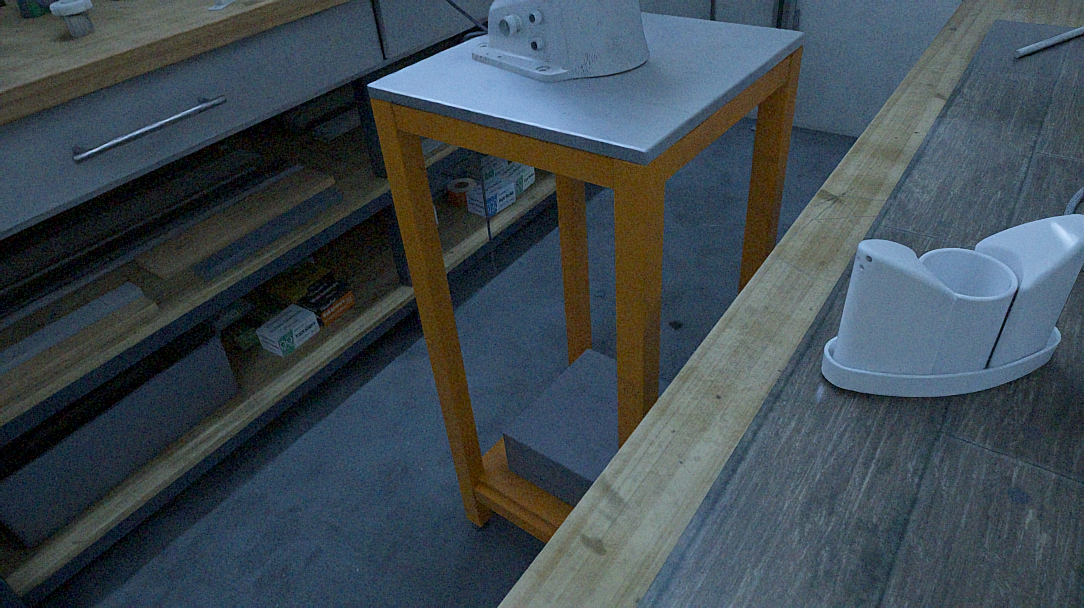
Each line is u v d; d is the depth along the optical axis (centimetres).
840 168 57.0
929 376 35.1
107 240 142.5
